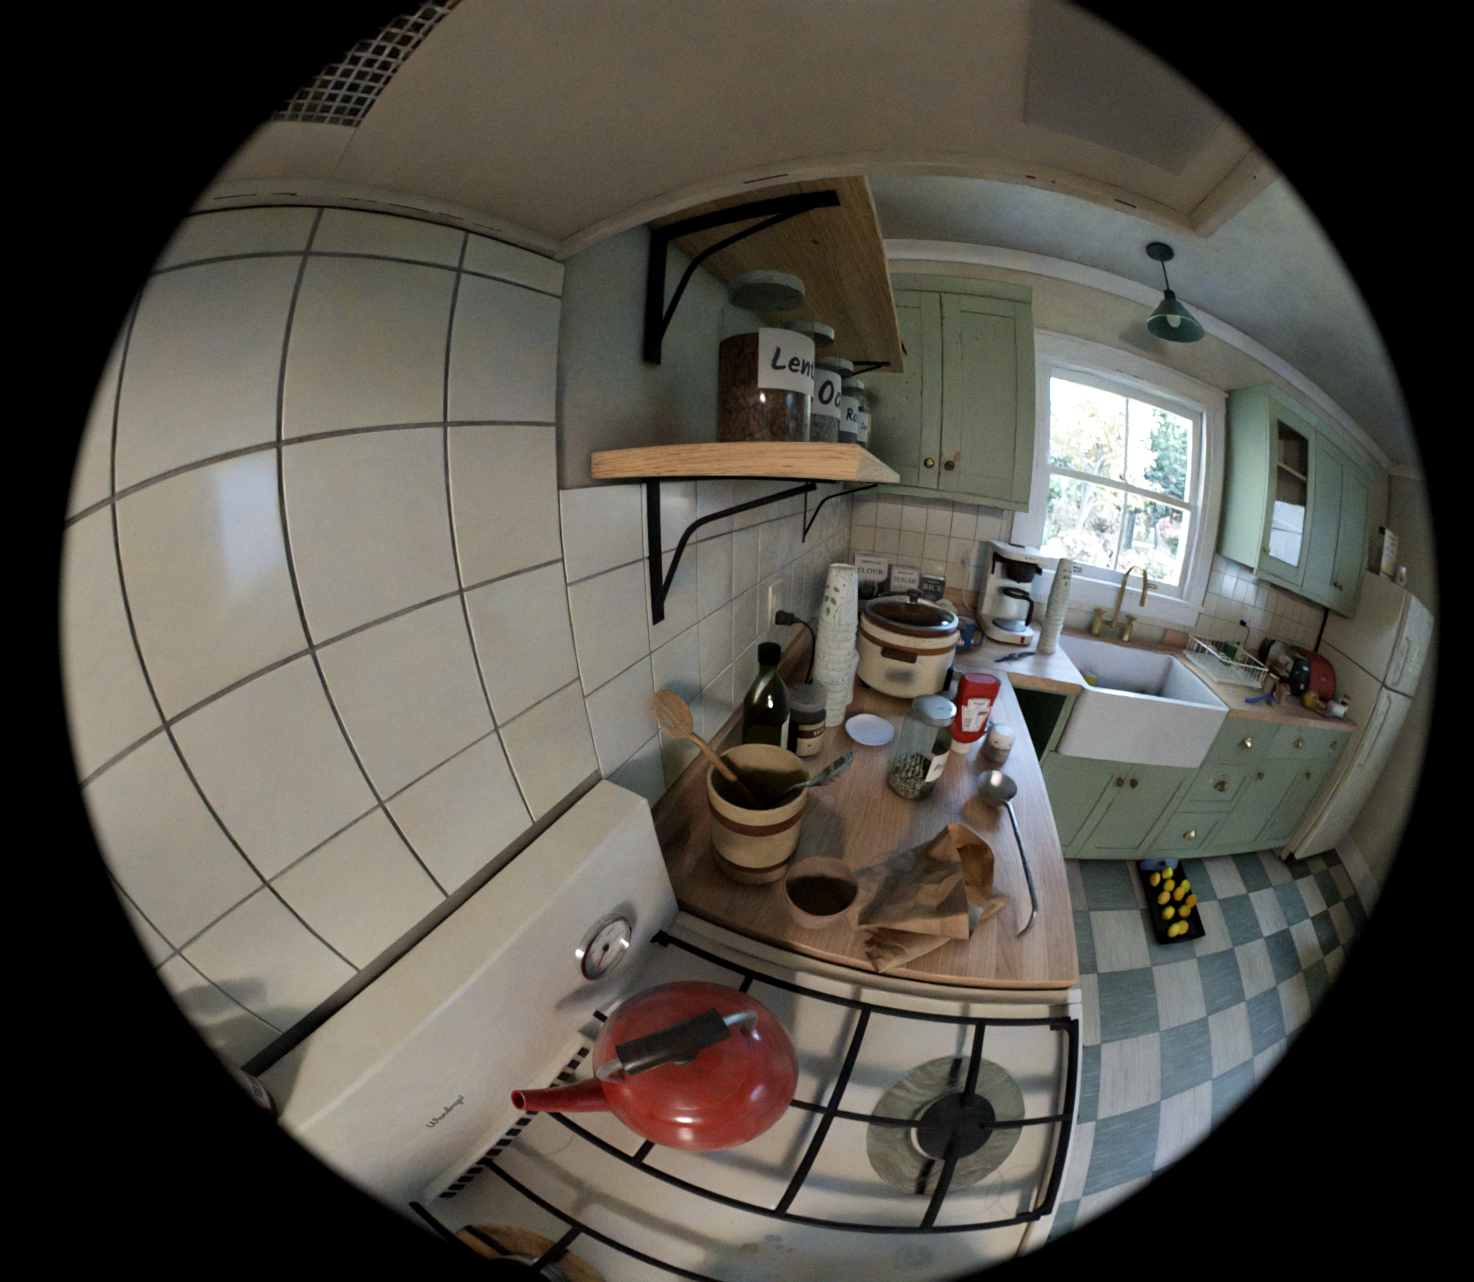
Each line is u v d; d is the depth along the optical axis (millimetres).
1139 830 921
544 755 306
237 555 74
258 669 90
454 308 154
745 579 673
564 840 290
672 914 408
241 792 68
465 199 107
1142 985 471
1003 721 789
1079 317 951
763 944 381
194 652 50
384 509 156
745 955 374
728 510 369
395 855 164
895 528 1618
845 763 384
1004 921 348
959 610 1540
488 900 215
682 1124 113
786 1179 94
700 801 598
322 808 119
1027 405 987
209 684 59
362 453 134
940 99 54
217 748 59
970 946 327
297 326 67
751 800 479
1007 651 1152
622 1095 131
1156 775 852
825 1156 118
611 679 388
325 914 98
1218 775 701
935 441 1166
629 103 71
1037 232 742
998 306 897
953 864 390
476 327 174
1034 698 1247
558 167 109
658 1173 88
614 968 296
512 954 186
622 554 373
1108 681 1243
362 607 152
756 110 84
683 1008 205
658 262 305
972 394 1063
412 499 173
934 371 1082
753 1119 128
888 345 640
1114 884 949
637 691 430
